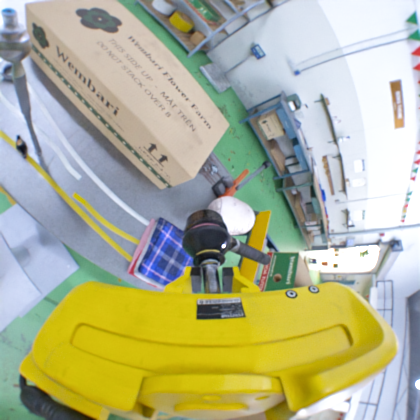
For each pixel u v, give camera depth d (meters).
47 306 0.546
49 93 0.211
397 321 5.459
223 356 0.053
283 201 3.362
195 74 1.744
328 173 2.971
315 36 1.204
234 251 0.198
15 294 0.212
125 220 0.361
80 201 0.285
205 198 0.572
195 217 0.167
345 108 1.856
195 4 0.987
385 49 0.775
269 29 1.386
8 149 0.157
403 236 2.994
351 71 1.346
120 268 0.335
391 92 1.173
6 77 0.109
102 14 0.162
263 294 0.090
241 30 1.528
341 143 2.370
